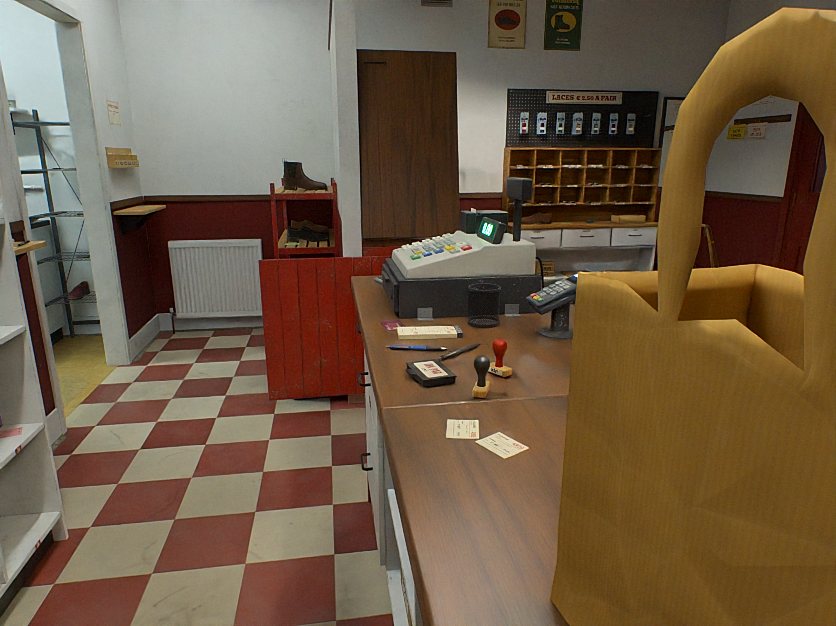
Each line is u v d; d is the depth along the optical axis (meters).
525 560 0.603
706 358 0.337
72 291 4.086
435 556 0.609
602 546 0.471
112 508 2.249
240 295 4.456
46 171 4.070
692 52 4.643
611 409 0.445
